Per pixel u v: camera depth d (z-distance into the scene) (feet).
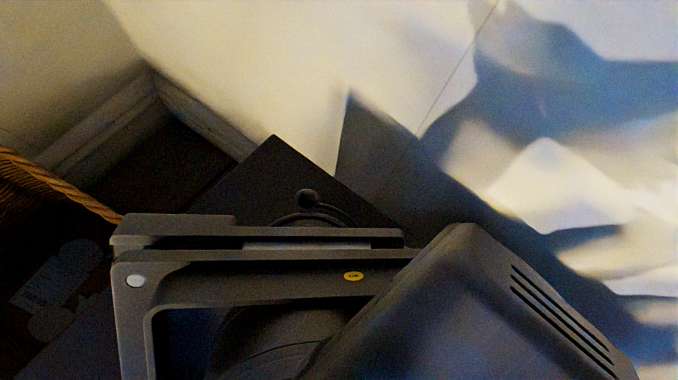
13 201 2.164
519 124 1.129
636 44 0.757
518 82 0.995
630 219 1.237
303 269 0.601
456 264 0.313
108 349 1.045
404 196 2.111
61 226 2.645
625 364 0.417
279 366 0.482
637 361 2.423
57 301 2.664
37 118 2.170
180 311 0.556
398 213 2.417
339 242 0.663
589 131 1.011
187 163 3.082
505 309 0.315
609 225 1.325
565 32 0.812
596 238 1.440
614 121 0.942
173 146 3.058
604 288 1.769
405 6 0.975
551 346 0.326
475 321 0.309
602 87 0.879
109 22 2.132
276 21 1.333
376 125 1.591
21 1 1.685
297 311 0.551
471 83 1.088
